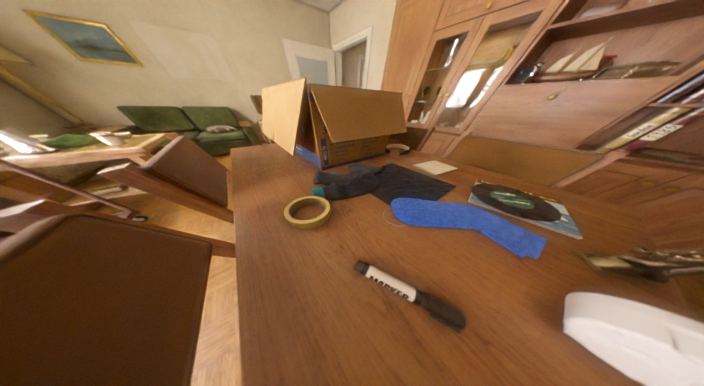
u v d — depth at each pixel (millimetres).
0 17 1198
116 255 148
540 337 139
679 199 667
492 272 193
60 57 1427
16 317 91
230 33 1862
